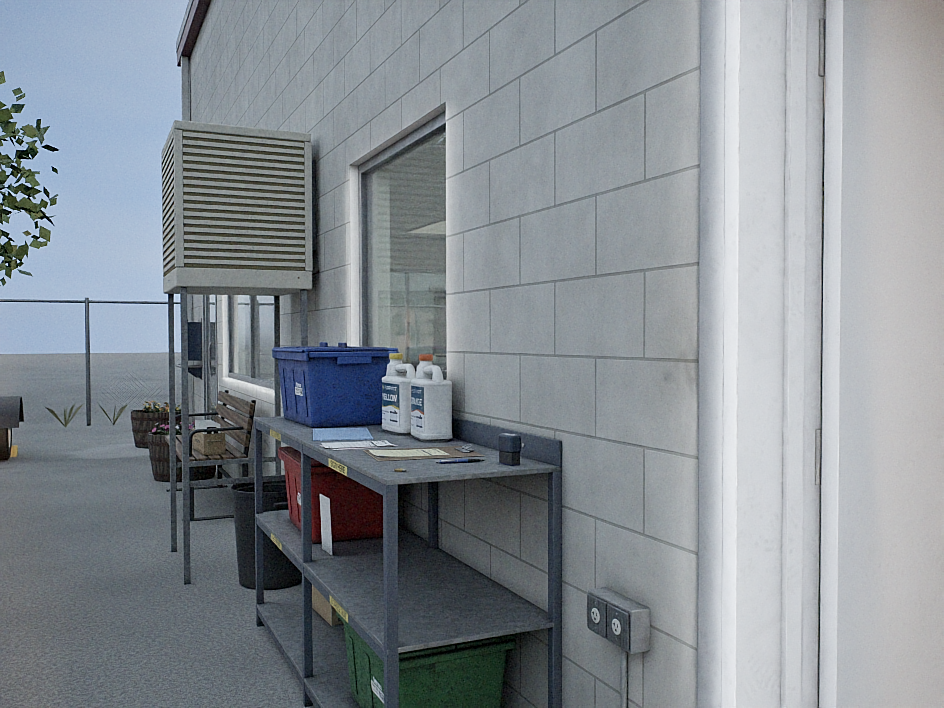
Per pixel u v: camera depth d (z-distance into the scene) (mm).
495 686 2438
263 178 4430
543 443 2346
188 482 4335
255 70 6218
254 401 6011
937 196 1798
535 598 2422
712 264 1707
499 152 2591
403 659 2292
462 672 2386
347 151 4082
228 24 7329
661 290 1872
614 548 2054
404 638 2155
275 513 3693
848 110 1683
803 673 1739
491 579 2679
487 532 2707
